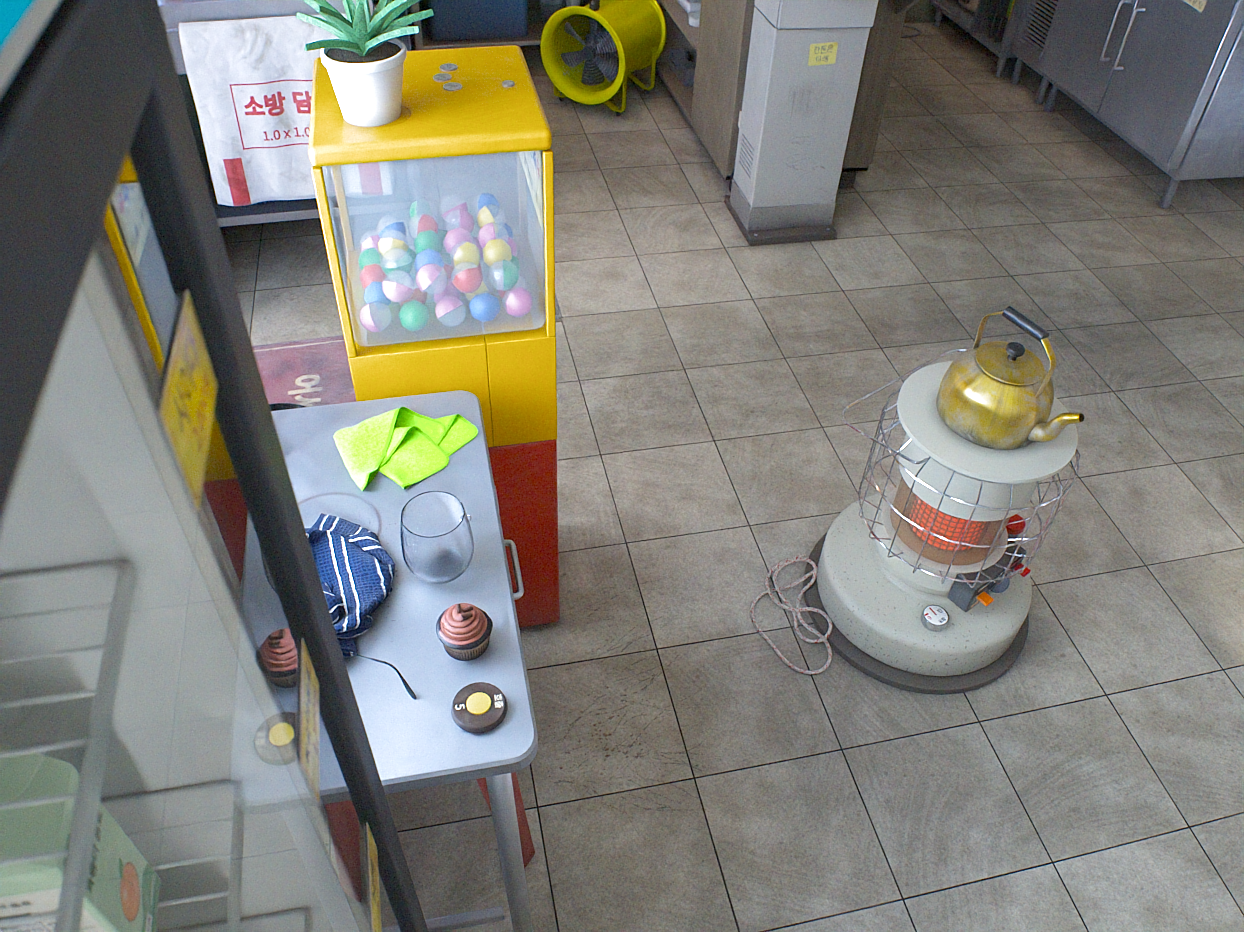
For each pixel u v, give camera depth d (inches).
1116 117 139.81
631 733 73.26
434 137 48.70
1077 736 74.17
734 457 95.77
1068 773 71.83
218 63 92.64
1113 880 65.83
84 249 10.90
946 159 145.39
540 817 68.11
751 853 66.72
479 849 66.23
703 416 100.06
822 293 117.38
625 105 150.51
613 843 66.92
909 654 75.28
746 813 68.87
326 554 47.12
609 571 84.69
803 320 113.12
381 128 49.21
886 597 76.77
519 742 41.25
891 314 114.74
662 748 72.43
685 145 144.99
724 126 128.95
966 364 65.81
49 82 10.30
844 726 74.29
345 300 53.95
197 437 16.34
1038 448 66.34
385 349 57.43
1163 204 137.19
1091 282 121.92
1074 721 75.15
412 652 44.36
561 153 141.62
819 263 122.30
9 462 8.36
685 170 139.13
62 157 10.48
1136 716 75.61
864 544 80.64
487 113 50.87
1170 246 129.63
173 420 14.99
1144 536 89.95
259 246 120.73
